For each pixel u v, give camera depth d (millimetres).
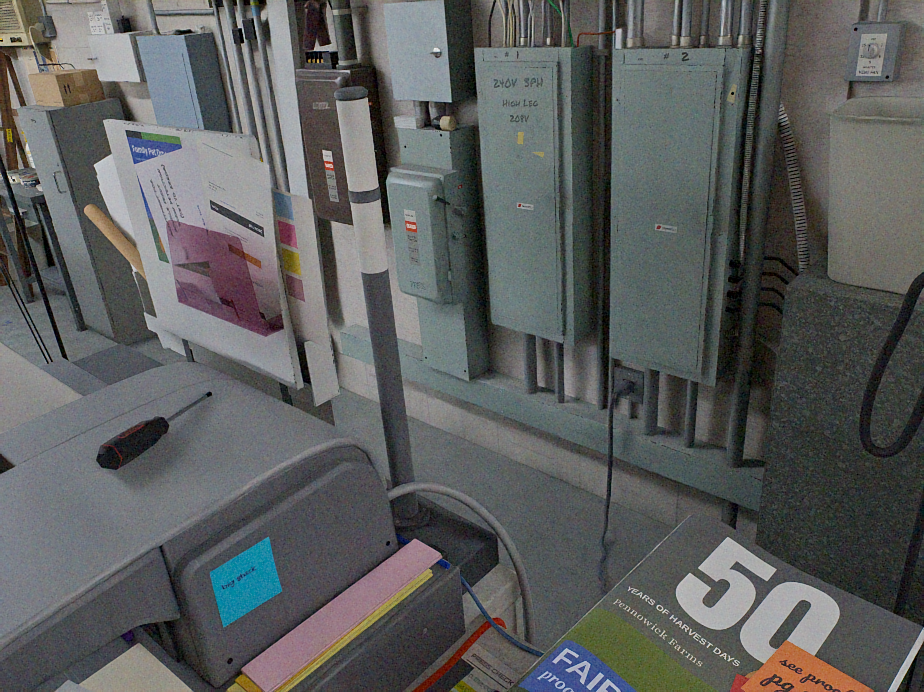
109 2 3745
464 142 2587
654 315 2230
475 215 2722
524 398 2804
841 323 1709
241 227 1372
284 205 1291
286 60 3035
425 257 2639
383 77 2810
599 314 2516
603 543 2647
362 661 902
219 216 1410
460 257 2667
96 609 744
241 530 832
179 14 3544
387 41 2729
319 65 2873
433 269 2635
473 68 2504
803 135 1904
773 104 1846
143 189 1579
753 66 1852
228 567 824
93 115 4081
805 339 1779
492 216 2511
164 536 777
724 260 2033
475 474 3097
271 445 910
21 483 885
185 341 1774
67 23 4370
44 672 719
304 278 1334
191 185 1438
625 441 2551
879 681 638
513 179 2393
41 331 4850
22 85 5146
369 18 2746
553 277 2434
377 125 2832
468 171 2638
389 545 1022
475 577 1136
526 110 2261
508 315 2634
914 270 1620
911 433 688
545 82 2180
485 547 1137
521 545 2692
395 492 1069
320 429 952
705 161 1949
